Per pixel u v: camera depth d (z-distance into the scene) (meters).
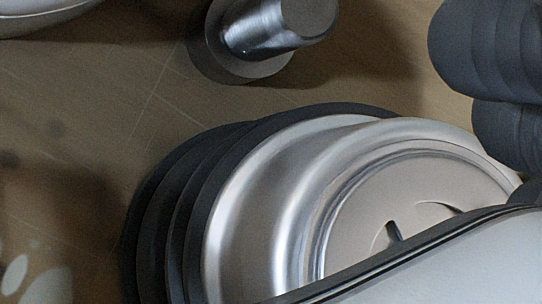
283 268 0.321
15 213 0.414
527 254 0.100
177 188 0.407
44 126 0.419
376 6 0.459
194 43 0.427
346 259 0.320
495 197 0.334
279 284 0.321
